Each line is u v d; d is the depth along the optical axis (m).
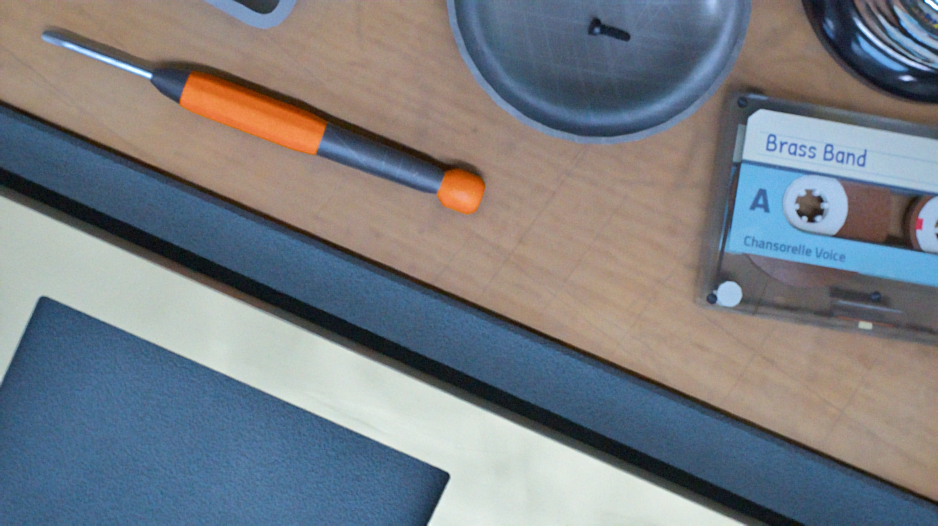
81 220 0.392
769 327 0.416
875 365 0.419
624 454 0.407
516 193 0.409
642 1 0.405
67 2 0.398
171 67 0.393
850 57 0.410
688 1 0.404
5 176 0.391
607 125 0.397
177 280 0.380
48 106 0.398
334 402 0.385
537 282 0.410
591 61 0.404
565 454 0.389
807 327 0.417
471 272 0.409
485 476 0.389
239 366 0.383
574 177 0.411
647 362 0.413
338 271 0.399
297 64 0.404
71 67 0.398
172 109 0.401
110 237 0.386
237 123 0.393
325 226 0.405
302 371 0.384
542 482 0.390
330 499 0.400
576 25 0.403
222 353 0.382
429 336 0.402
